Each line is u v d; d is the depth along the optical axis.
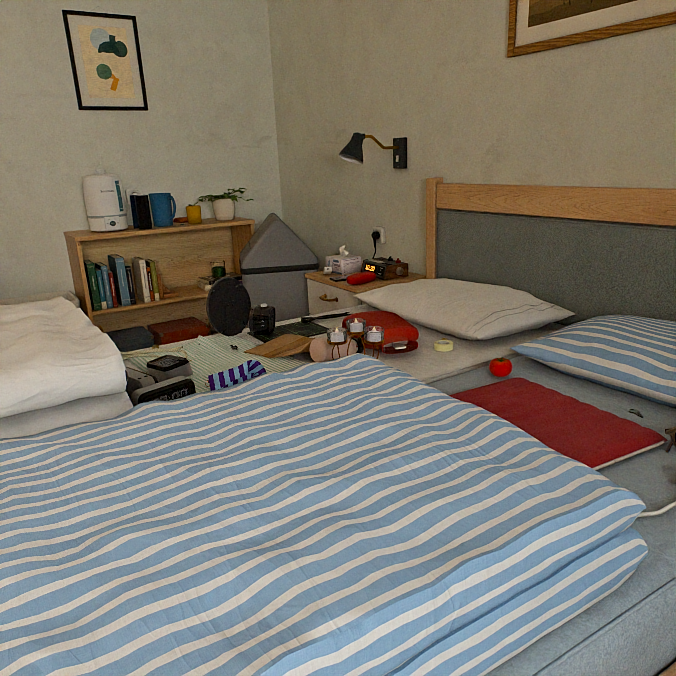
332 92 3.040
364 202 2.990
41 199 3.028
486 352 1.759
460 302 1.946
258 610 0.597
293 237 2.860
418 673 0.616
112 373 1.207
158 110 3.228
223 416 1.008
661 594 0.828
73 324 1.424
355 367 1.216
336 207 3.215
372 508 0.745
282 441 0.920
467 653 0.651
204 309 3.595
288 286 2.921
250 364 1.584
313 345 1.675
